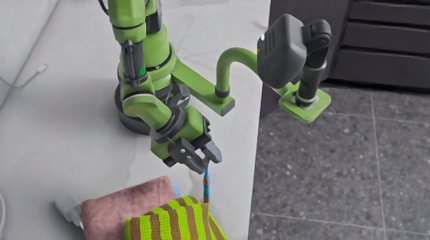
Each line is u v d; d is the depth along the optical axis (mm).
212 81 1174
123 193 894
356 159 2182
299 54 591
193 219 869
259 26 1305
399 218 1999
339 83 2469
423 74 2264
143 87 724
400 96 2429
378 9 2009
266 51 621
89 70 1190
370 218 1997
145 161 1024
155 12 869
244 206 960
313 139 2249
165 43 942
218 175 1005
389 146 2231
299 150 2209
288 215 2000
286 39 591
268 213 2004
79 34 1273
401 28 2073
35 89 1148
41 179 991
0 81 1096
